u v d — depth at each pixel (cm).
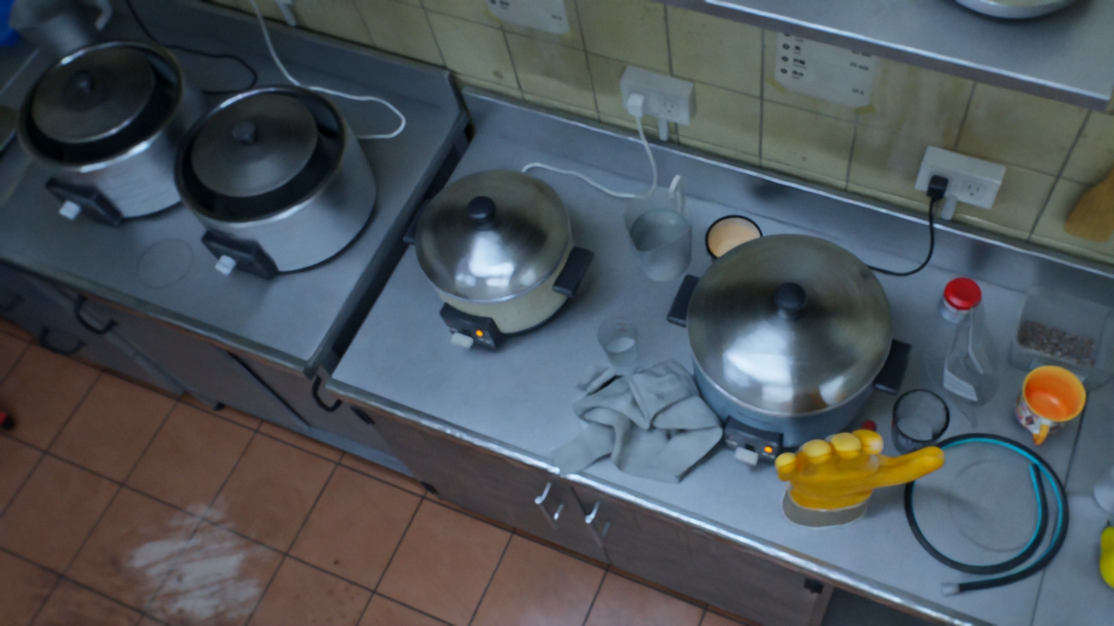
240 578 237.1
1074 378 151.1
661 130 169.4
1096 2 96.4
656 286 173.1
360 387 168.3
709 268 151.0
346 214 169.1
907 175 157.5
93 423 258.8
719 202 179.6
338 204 166.0
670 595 228.3
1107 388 158.7
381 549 237.9
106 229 181.0
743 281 145.8
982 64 94.0
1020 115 136.7
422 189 183.1
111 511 247.3
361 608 231.8
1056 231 155.3
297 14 185.7
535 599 229.9
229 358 198.3
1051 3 95.9
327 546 239.2
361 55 183.2
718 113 162.4
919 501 152.6
